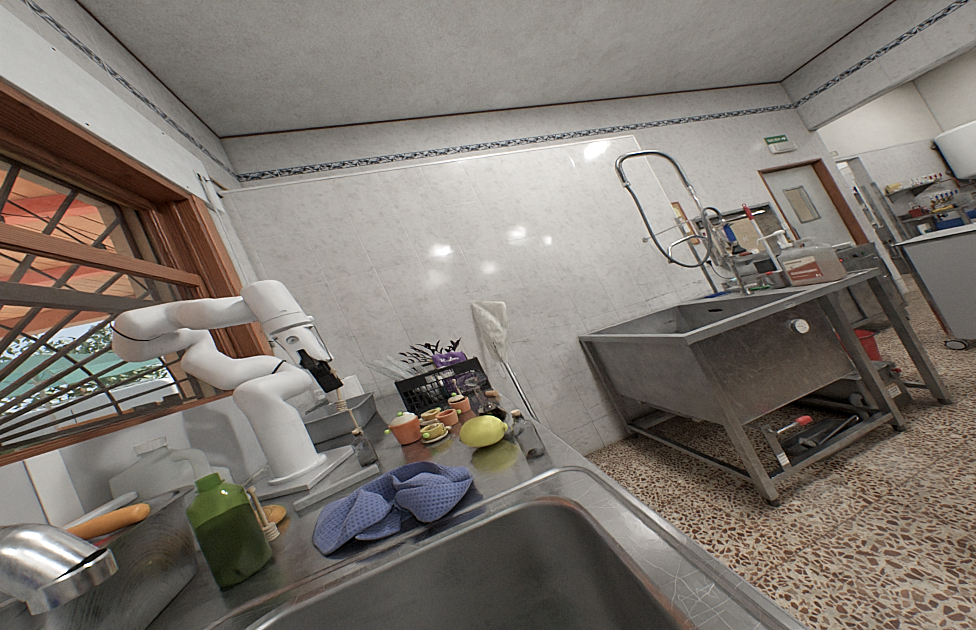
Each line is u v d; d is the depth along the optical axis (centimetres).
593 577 40.1
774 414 173.1
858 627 73.9
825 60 307.1
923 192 408.1
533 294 195.5
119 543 38.3
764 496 114.9
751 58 285.2
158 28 138.9
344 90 198.0
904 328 143.4
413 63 192.5
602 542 33.3
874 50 279.0
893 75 275.8
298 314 63.3
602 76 253.0
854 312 242.0
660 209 228.2
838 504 107.4
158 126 137.9
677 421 195.5
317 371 60.6
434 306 180.8
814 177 341.3
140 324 68.1
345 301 170.6
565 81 246.7
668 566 27.8
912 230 382.4
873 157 397.0
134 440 62.3
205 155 172.3
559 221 208.1
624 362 167.7
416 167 192.2
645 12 202.8
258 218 167.8
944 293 182.8
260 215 168.3
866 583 82.3
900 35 264.0
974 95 408.0
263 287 61.5
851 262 247.2
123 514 39.6
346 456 81.4
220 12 139.4
